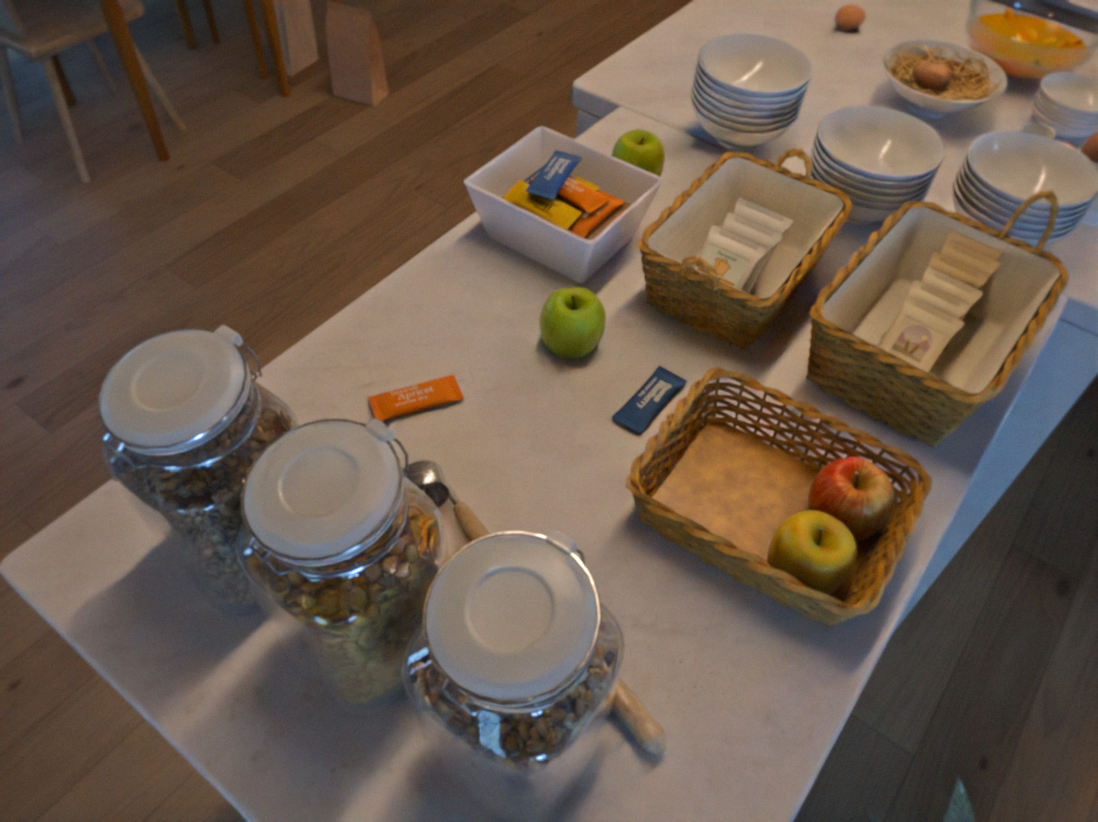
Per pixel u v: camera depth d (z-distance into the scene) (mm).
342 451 590
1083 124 1291
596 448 910
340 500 570
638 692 740
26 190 2821
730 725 725
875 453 851
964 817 1475
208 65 3370
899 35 1535
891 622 792
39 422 2206
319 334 1003
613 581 808
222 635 760
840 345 914
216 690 728
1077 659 1888
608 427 929
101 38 3475
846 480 807
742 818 677
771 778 698
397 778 687
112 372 642
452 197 2880
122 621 765
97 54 3027
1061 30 1456
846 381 935
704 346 1013
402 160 3006
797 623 788
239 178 2905
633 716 705
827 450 881
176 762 1680
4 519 2018
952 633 1917
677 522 783
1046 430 1237
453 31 3619
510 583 533
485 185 1088
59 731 1710
